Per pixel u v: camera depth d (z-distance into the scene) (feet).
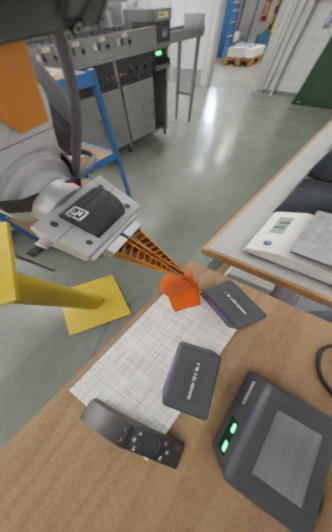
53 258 4.131
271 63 8.485
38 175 0.382
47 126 0.310
